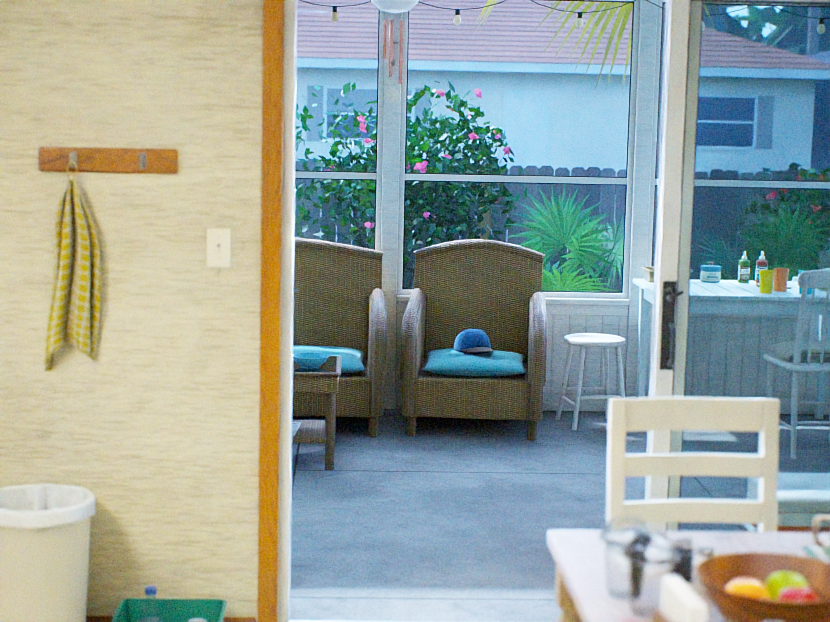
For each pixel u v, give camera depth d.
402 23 7.935
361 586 5.205
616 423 3.595
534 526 6.007
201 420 4.557
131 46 4.407
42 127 4.427
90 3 4.386
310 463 6.988
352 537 5.797
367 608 4.977
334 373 6.791
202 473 4.579
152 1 4.392
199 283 4.504
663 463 3.624
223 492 4.589
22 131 4.427
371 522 6.014
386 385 8.290
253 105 4.441
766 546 3.104
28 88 4.411
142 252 4.485
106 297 4.499
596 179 8.227
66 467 4.561
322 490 6.500
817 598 2.567
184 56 4.416
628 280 8.297
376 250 8.108
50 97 4.417
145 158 4.431
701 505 3.637
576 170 14.232
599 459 7.197
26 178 4.445
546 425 7.953
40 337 4.507
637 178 8.193
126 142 4.442
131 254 4.485
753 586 2.601
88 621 4.615
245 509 4.598
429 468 6.942
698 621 2.319
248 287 4.510
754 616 2.531
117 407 4.543
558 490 6.589
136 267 4.491
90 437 4.552
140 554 4.604
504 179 8.209
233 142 4.453
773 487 3.634
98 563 4.603
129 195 4.462
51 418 4.540
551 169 14.225
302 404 7.521
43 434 4.545
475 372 7.568
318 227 14.215
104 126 4.434
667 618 2.386
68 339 4.483
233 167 4.463
